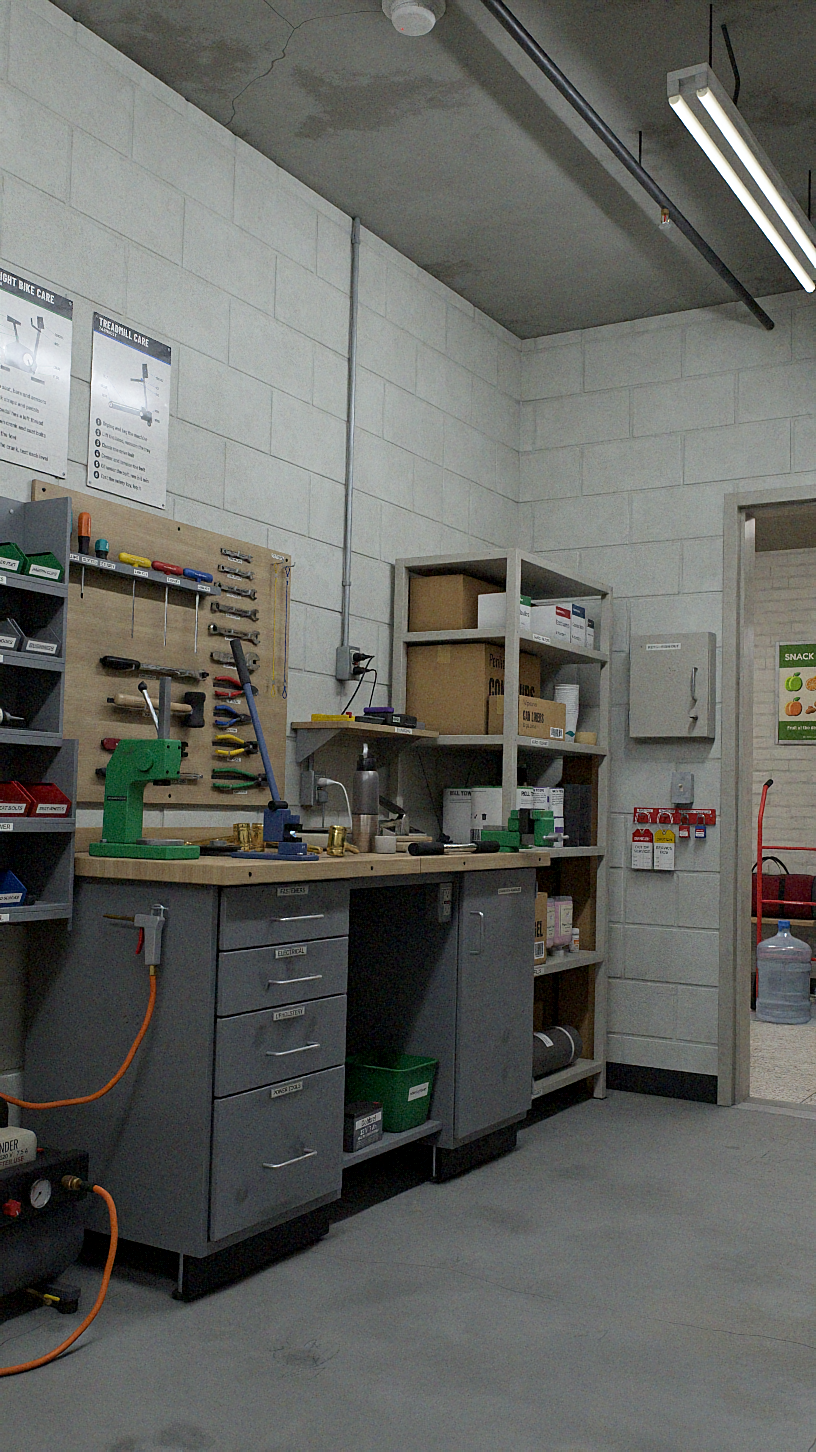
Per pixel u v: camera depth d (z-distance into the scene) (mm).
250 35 3207
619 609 4958
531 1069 3946
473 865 3567
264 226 3796
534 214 4134
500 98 3464
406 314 4477
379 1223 3232
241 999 2756
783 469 4668
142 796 2947
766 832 7726
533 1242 3118
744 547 4759
